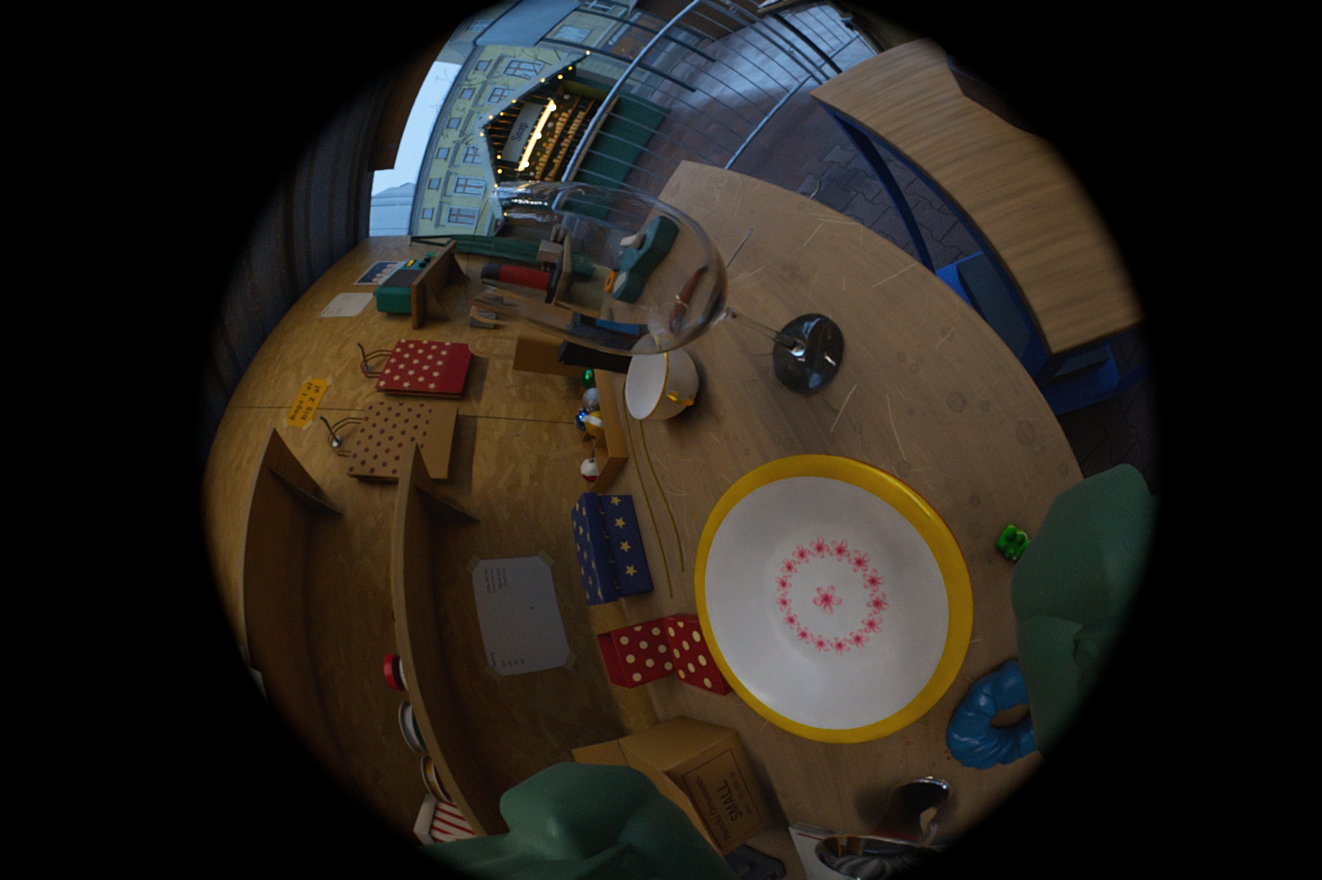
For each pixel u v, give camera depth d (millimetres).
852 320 175
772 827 125
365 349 421
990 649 71
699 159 1831
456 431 499
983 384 101
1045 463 66
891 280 145
